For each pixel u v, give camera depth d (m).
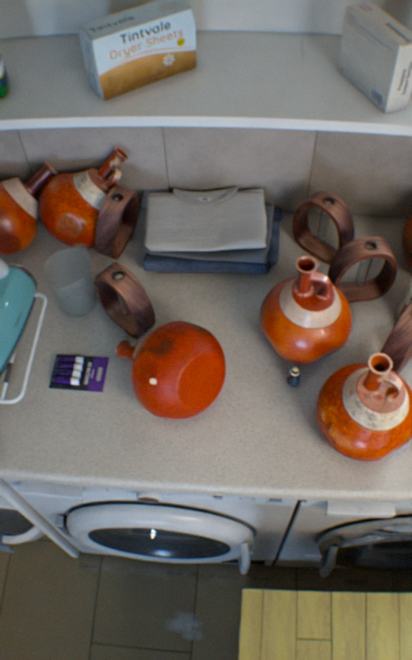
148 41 0.801
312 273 0.951
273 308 1.029
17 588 1.731
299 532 1.342
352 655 0.952
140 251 1.258
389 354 0.998
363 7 0.771
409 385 1.066
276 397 1.064
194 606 1.695
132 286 1.032
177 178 1.240
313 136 1.117
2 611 1.692
